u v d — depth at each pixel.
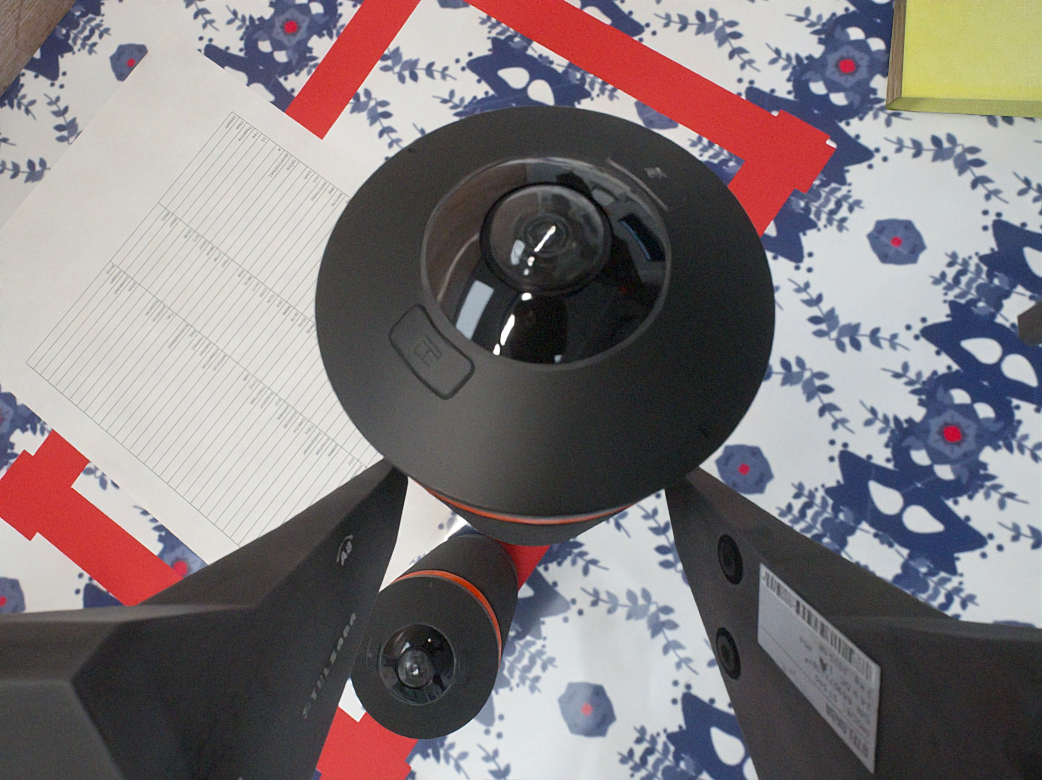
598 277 0.064
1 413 0.406
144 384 0.399
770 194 0.378
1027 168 0.366
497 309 0.064
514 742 0.349
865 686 0.061
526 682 0.353
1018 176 0.365
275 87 0.421
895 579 0.342
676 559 0.354
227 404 0.392
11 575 0.391
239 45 0.428
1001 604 0.335
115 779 0.052
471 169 0.075
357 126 0.411
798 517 0.351
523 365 0.065
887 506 0.347
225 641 0.065
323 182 0.407
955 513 0.344
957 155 0.370
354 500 0.099
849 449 0.353
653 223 0.070
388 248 0.073
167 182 0.418
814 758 0.072
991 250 0.361
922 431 0.351
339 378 0.072
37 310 0.414
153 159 0.421
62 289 0.414
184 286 0.406
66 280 0.415
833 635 0.066
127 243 0.414
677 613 0.350
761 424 0.360
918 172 0.371
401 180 0.079
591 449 0.066
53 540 0.391
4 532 0.395
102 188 0.422
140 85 0.430
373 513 0.105
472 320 0.065
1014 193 0.364
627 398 0.066
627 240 0.067
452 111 0.406
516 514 0.066
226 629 0.065
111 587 0.383
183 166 0.418
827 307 0.365
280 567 0.079
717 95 0.390
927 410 0.352
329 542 0.088
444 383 0.066
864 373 0.358
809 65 0.387
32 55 0.441
